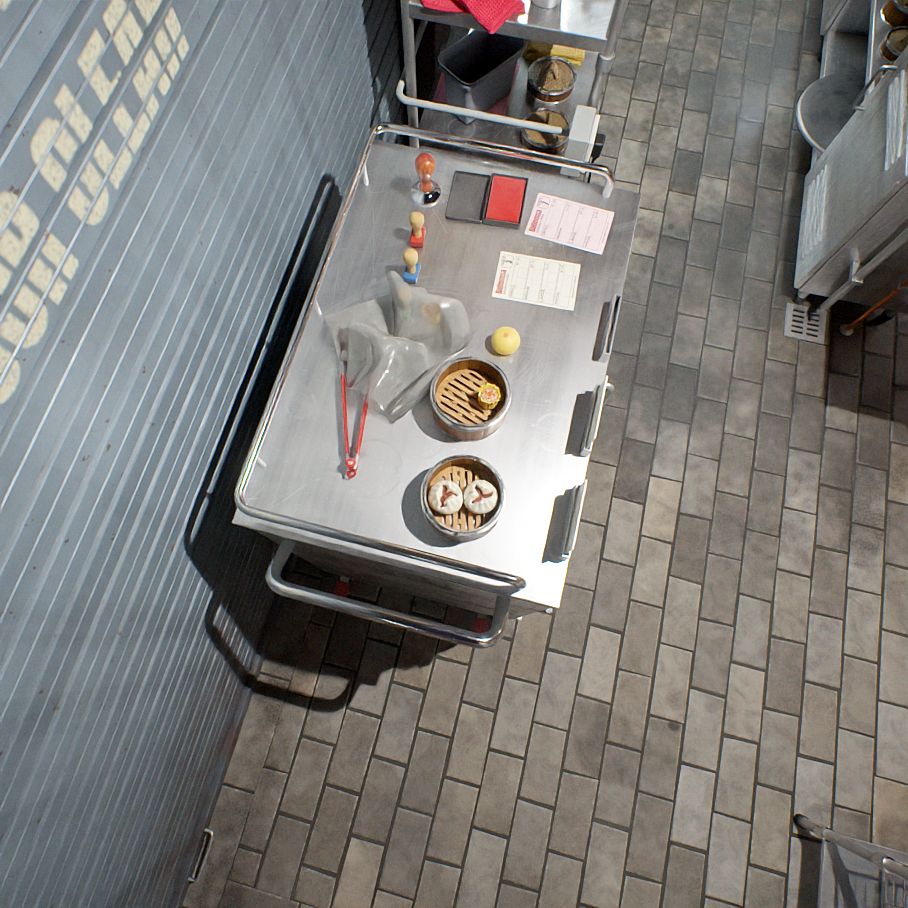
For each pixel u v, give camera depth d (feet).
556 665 5.564
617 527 5.943
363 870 5.087
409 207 3.635
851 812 5.188
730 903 5.005
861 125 5.784
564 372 3.305
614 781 5.276
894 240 5.235
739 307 6.670
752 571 5.806
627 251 3.533
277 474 3.143
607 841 5.140
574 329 3.383
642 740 5.376
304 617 5.706
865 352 6.497
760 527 5.933
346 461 3.060
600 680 5.522
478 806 5.225
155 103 2.368
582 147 4.151
